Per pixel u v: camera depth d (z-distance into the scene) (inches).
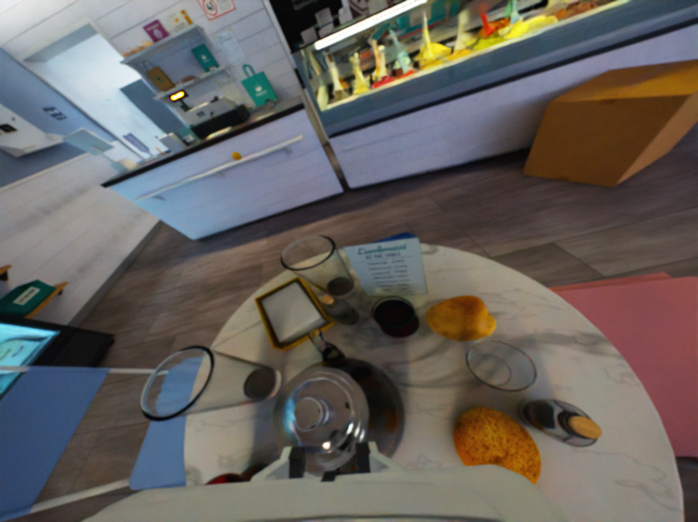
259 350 15.60
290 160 70.45
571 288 22.29
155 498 4.04
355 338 14.03
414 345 12.64
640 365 16.53
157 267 91.89
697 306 17.90
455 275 15.03
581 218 46.62
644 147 41.83
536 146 54.73
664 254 36.92
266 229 86.12
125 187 70.71
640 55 47.80
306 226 78.52
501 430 8.32
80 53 127.37
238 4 90.90
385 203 73.42
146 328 65.44
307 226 78.31
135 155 132.21
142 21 91.30
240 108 68.72
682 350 16.41
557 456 8.28
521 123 60.66
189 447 12.48
